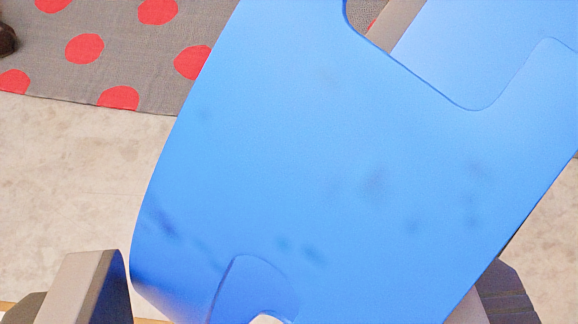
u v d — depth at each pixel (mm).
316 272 105
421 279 100
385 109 96
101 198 452
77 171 463
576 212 417
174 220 113
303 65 98
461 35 200
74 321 112
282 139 101
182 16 511
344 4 97
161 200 113
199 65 490
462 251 97
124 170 460
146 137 470
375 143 97
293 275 107
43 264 436
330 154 99
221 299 170
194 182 109
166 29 507
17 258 439
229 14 508
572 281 398
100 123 479
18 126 484
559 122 92
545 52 92
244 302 174
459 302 108
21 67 505
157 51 499
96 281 121
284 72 99
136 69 494
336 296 106
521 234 414
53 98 490
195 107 104
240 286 179
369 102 97
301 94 99
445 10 201
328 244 103
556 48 91
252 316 172
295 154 101
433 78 202
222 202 108
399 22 205
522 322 111
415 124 96
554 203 420
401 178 97
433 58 202
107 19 517
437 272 99
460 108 94
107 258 127
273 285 184
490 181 94
